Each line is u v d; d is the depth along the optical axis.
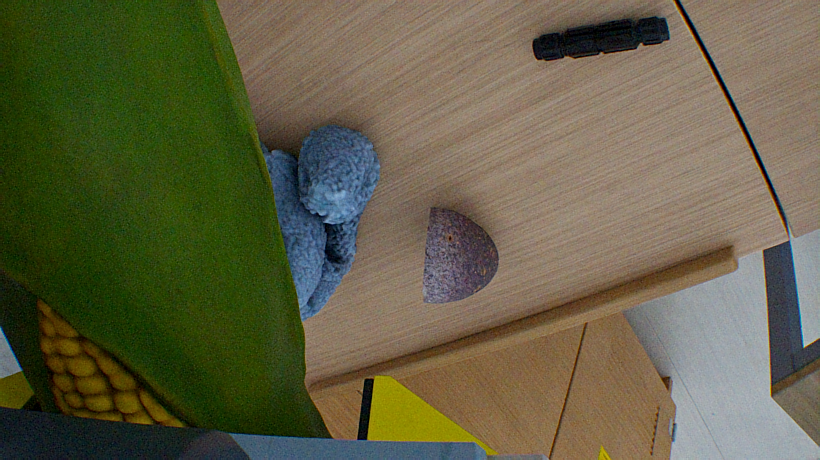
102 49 0.095
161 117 0.101
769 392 1.448
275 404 0.122
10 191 0.092
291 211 0.470
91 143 0.094
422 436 0.119
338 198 0.437
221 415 0.112
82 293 0.098
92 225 0.096
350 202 0.447
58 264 0.095
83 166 0.094
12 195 0.092
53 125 0.092
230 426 0.113
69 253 0.095
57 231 0.094
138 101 0.098
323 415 0.699
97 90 0.095
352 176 0.443
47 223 0.094
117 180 0.097
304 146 0.464
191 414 0.108
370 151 0.460
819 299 1.273
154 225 0.101
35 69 0.090
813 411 0.602
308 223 0.474
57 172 0.093
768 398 1.458
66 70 0.092
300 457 0.082
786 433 1.495
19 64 0.089
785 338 0.651
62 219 0.094
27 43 0.089
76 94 0.093
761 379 1.437
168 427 0.057
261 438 0.086
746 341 1.398
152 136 0.100
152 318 0.103
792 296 0.708
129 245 0.099
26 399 0.124
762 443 1.539
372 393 0.134
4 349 0.923
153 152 0.100
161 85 0.101
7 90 0.089
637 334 1.495
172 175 0.103
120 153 0.097
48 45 0.091
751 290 1.327
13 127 0.090
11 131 0.090
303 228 0.473
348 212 0.448
